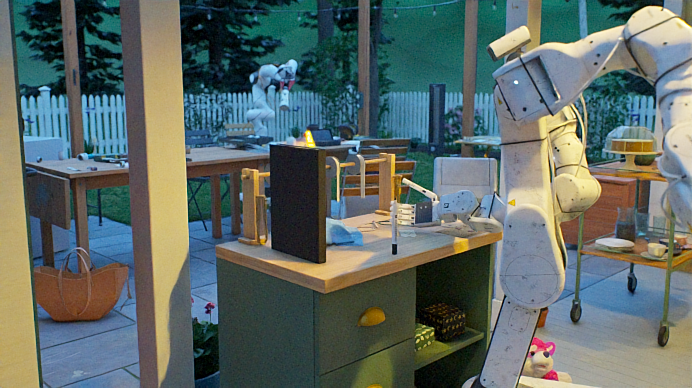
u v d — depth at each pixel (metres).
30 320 1.397
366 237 2.028
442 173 3.660
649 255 3.313
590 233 4.875
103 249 5.027
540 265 1.609
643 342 3.249
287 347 1.736
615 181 4.684
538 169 1.628
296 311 1.691
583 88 1.316
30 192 4.237
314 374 1.670
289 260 1.768
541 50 1.369
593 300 3.869
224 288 1.924
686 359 3.052
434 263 2.359
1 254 1.341
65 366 2.972
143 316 1.920
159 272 1.861
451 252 1.954
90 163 4.305
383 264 1.743
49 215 4.031
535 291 1.623
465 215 2.008
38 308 3.729
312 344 1.659
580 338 3.299
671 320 3.548
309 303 1.649
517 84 1.408
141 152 1.815
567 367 2.965
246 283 1.839
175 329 1.919
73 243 5.230
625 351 3.141
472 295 2.254
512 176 1.652
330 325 1.665
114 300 3.531
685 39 1.214
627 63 1.338
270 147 1.839
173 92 1.827
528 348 1.713
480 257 2.212
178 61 1.827
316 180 1.704
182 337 1.939
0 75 1.302
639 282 4.215
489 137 6.625
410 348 1.909
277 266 1.727
